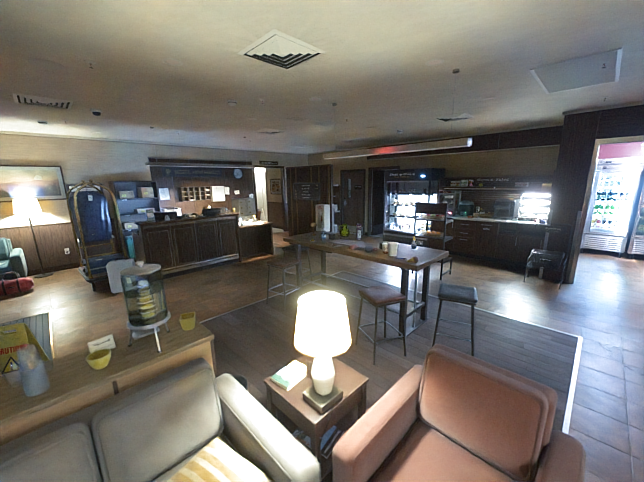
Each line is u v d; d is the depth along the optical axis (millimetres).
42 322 3664
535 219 5340
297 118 4484
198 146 7455
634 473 1686
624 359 2730
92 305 4163
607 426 2005
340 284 4824
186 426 1358
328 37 1959
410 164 7524
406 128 5545
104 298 4410
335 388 1562
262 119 4511
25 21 1704
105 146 6113
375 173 8603
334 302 1432
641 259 5942
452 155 6737
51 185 5594
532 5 1634
